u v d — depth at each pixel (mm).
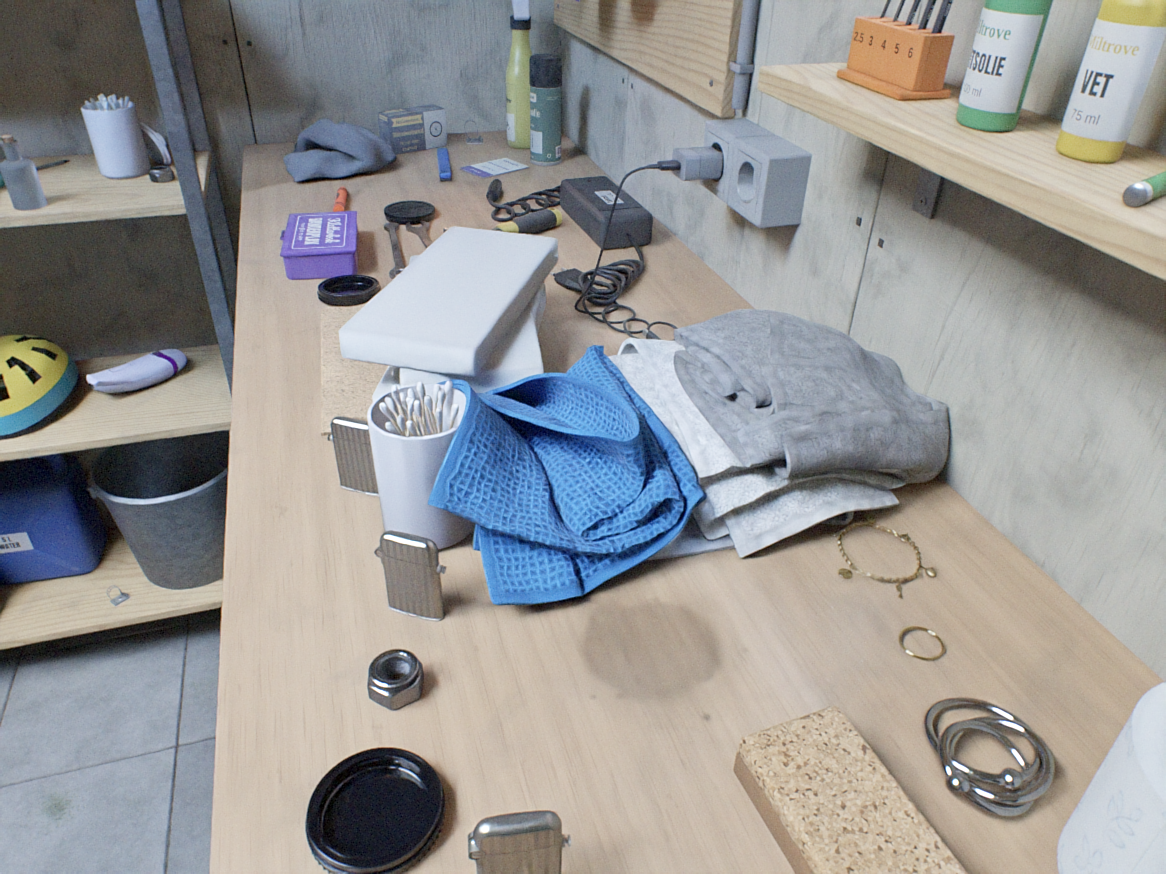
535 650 528
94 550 1616
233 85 1384
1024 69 480
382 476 573
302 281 978
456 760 462
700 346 661
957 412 664
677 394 662
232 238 1512
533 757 465
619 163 1296
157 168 1263
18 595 1573
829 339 668
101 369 1513
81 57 1301
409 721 482
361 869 399
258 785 447
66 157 1351
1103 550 552
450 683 505
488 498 548
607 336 882
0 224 1133
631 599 567
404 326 697
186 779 1424
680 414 636
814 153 797
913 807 413
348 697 495
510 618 550
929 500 664
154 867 1299
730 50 887
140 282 1505
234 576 576
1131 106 433
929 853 394
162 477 1664
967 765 452
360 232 1111
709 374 651
